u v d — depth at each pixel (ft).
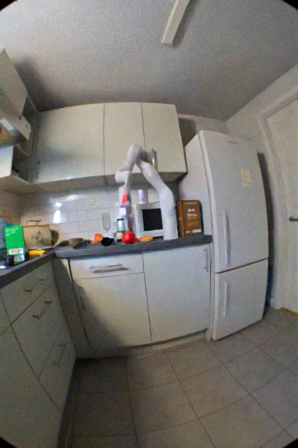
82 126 3.967
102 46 2.298
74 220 4.942
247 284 3.728
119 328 3.327
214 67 3.090
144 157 4.297
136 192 5.323
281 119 3.581
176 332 3.586
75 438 0.998
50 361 1.783
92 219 5.054
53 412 1.107
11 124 2.008
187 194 4.836
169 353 3.521
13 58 1.703
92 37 1.970
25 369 1.137
